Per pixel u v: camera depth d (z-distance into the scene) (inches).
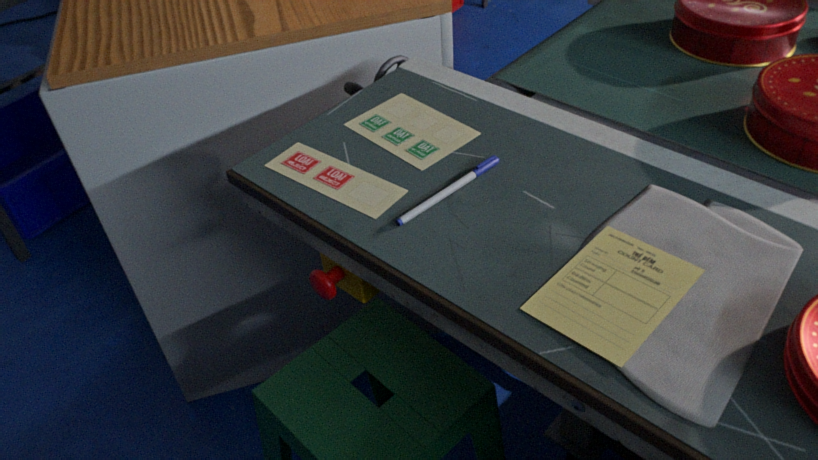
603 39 40.14
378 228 28.66
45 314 67.57
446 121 34.32
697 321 23.83
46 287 70.41
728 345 23.01
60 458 55.49
